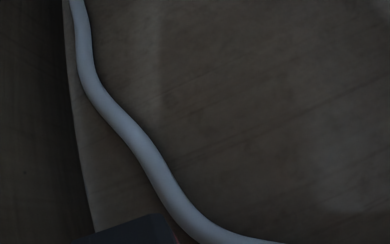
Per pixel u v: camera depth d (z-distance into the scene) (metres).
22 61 0.121
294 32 0.085
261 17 0.090
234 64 0.089
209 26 0.095
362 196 0.068
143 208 0.087
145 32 0.104
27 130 0.110
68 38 0.118
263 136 0.081
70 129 0.137
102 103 0.095
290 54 0.083
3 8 0.118
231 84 0.088
